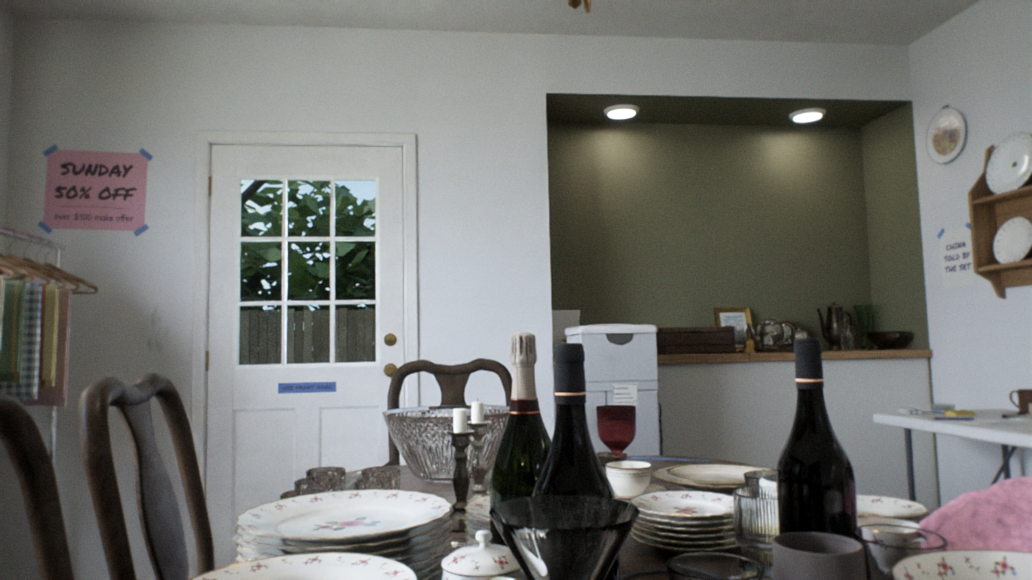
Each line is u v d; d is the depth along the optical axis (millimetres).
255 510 945
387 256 3379
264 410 3258
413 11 3299
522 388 852
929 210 3650
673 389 3502
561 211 3958
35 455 926
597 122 4028
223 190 3318
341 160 3394
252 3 3192
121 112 3294
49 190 3227
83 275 3212
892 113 3929
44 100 3260
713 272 4030
